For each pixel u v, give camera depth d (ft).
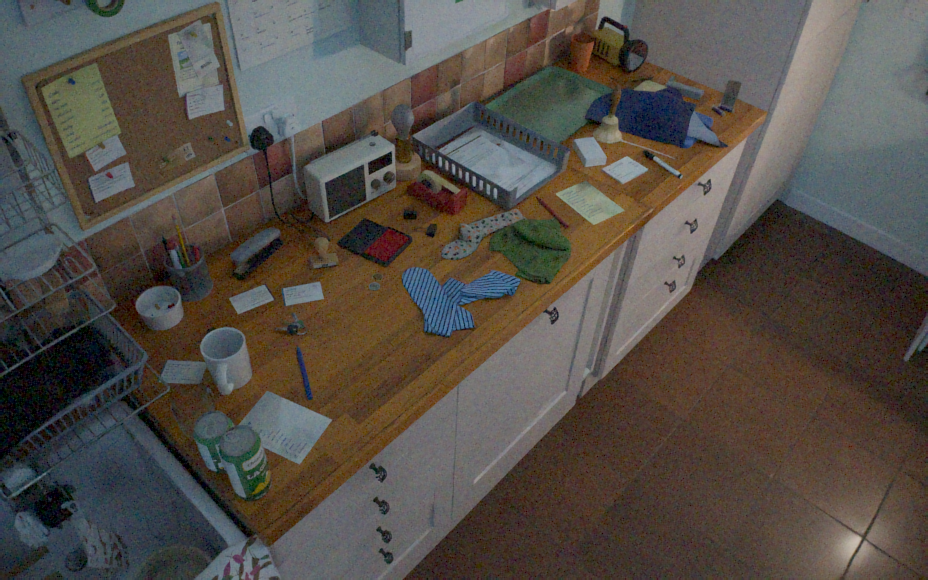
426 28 5.173
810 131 9.930
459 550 6.913
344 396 4.467
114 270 4.773
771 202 10.318
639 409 8.149
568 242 5.432
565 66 7.577
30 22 3.527
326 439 4.243
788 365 8.665
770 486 7.483
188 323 4.867
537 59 7.356
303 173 5.646
